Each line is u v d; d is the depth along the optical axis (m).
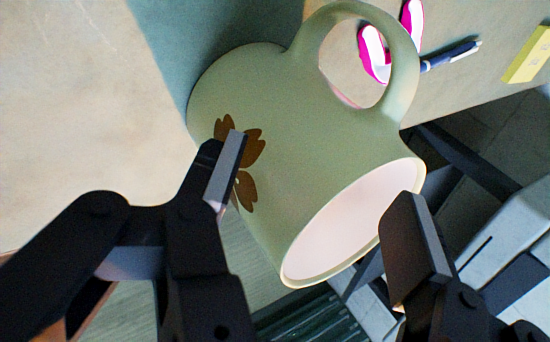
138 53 0.185
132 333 1.909
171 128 0.229
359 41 0.265
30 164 0.192
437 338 0.079
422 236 0.106
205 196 0.088
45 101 0.175
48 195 0.210
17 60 0.157
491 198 1.616
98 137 0.204
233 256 1.972
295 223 0.149
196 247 0.075
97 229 0.070
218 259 0.074
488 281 1.249
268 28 0.220
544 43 0.454
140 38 0.181
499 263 1.191
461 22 0.336
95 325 1.663
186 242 0.075
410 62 0.154
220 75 0.205
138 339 1.992
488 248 1.211
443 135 1.420
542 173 1.410
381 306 2.507
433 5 0.295
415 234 0.110
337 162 0.151
